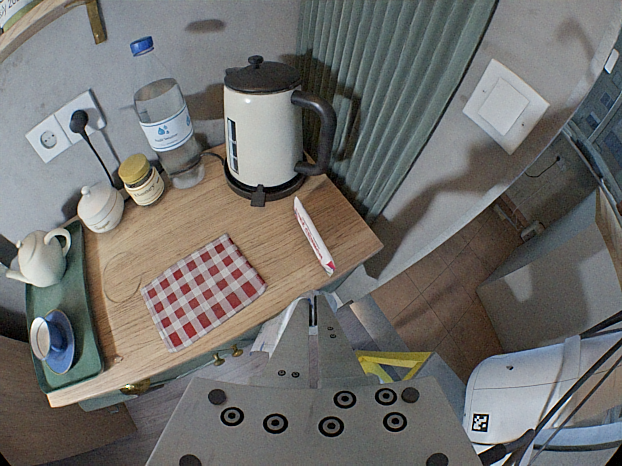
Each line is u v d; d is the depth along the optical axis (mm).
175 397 722
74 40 139
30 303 214
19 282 294
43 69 126
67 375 184
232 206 414
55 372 166
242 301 326
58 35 108
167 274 328
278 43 381
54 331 190
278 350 103
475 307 1100
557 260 612
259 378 81
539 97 128
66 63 156
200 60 326
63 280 274
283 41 382
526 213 1466
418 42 207
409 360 447
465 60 174
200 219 392
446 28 158
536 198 1327
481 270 1240
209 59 335
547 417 62
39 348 160
